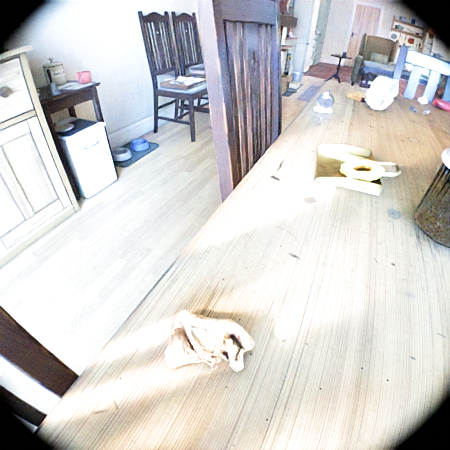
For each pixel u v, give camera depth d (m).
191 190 1.768
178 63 2.635
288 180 0.458
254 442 0.171
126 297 1.104
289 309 0.260
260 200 0.408
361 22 6.815
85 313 1.031
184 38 2.419
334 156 0.535
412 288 0.281
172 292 0.272
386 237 0.349
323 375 0.209
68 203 1.468
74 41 1.542
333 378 0.207
